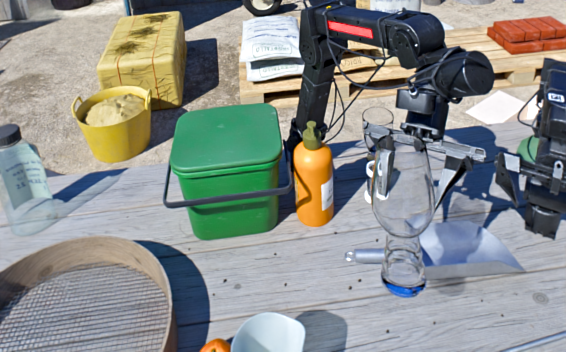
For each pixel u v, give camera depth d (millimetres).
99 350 730
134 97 2516
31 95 3060
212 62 3373
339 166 1099
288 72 2763
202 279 838
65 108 2890
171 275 849
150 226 958
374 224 934
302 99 984
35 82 3224
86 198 1042
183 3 4507
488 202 973
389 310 767
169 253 894
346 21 793
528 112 2189
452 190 1009
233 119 960
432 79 647
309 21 862
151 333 751
